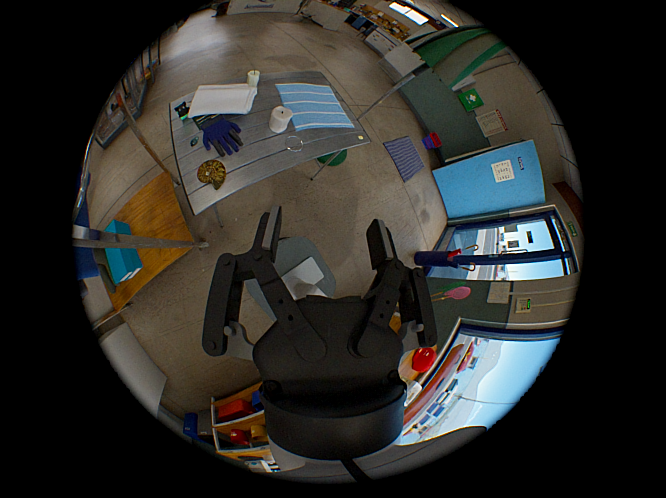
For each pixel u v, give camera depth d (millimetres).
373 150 1732
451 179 2202
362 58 2198
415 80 2045
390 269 99
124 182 487
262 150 468
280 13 1306
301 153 533
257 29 1053
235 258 81
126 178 499
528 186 969
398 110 2277
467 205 2151
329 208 1371
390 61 2195
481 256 1409
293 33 1414
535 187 839
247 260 88
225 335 57
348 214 1457
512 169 1149
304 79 574
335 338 68
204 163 364
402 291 112
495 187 1554
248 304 985
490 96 1045
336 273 1341
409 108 2575
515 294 615
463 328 878
